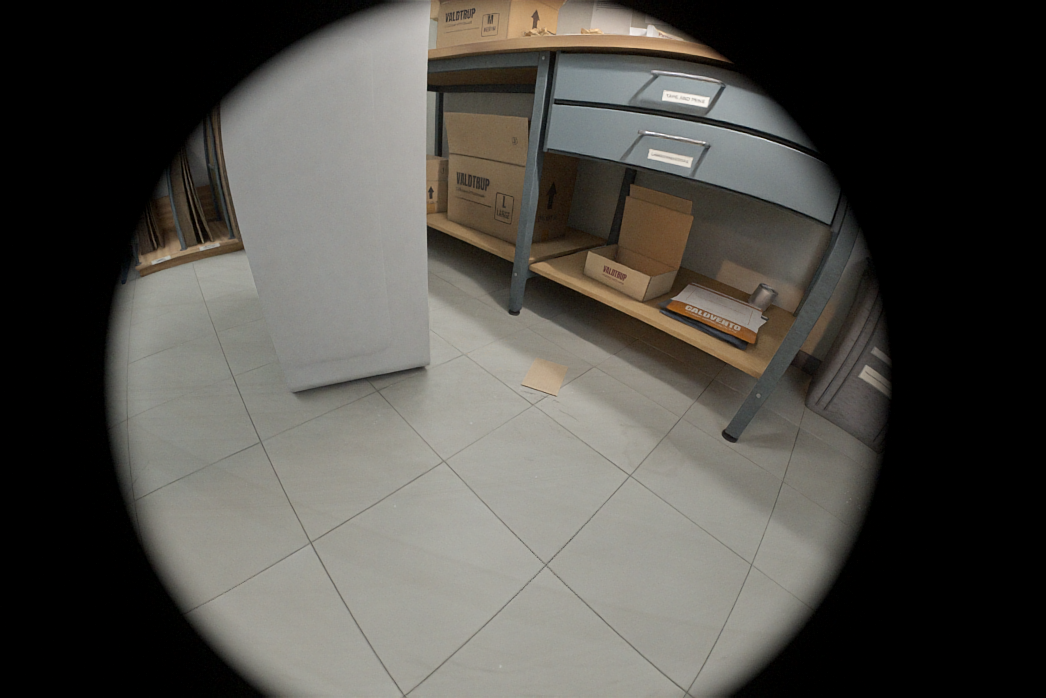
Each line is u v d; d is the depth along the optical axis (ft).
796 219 3.587
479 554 1.998
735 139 2.045
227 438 2.440
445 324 4.088
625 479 2.537
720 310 3.408
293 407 2.779
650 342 4.228
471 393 3.144
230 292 4.291
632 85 2.361
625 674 1.539
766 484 2.584
